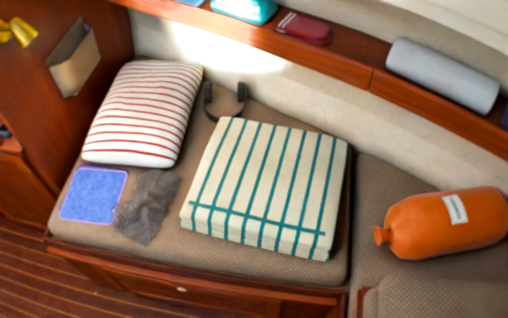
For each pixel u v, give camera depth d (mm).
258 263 1024
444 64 802
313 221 1001
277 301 1122
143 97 1249
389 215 981
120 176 1190
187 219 1047
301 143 1151
